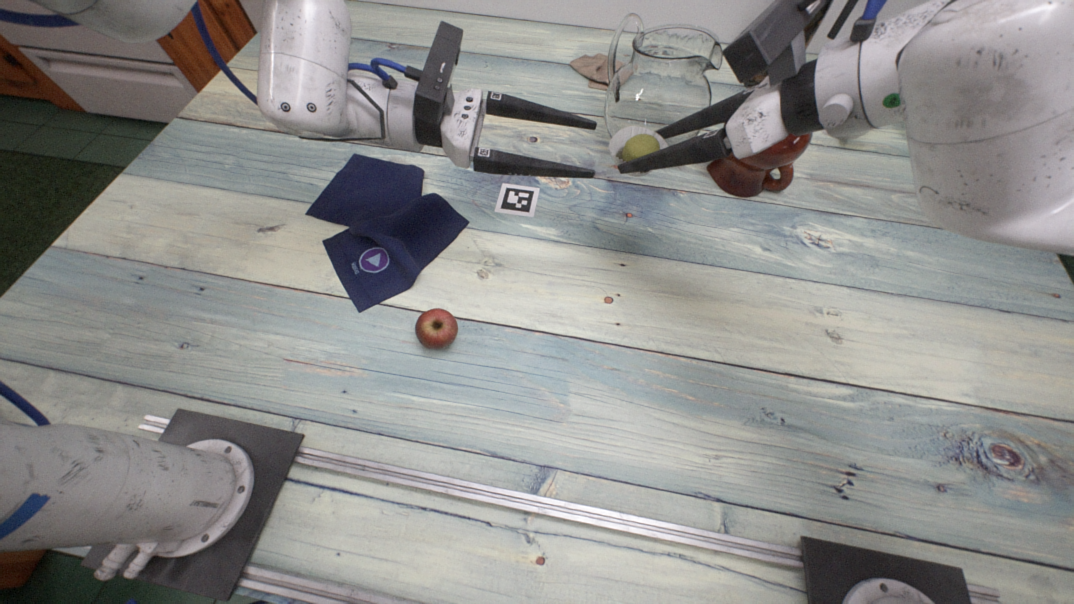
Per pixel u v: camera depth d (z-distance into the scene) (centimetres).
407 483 49.5
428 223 70.4
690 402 57.0
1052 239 21.6
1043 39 18.0
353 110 43.9
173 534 41.7
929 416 56.5
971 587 45.1
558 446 53.8
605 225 72.5
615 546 48.3
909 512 50.6
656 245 70.4
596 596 45.9
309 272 66.6
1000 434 55.4
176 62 161.1
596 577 46.7
